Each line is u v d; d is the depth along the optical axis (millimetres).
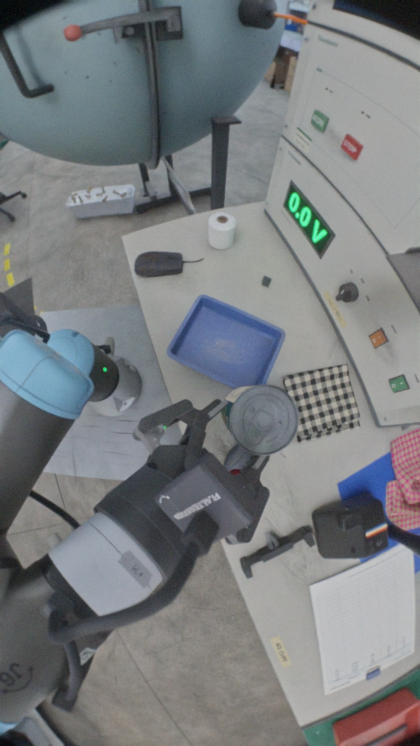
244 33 230
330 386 368
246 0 159
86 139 406
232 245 433
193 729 705
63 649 69
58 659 66
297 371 379
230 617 906
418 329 222
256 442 217
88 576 96
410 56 74
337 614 285
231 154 1563
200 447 197
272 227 445
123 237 440
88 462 459
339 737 184
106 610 91
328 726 218
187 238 437
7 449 96
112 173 1521
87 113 326
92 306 1246
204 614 911
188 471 103
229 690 789
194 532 85
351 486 338
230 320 394
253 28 224
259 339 387
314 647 275
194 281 414
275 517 331
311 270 382
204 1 154
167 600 58
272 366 351
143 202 1346
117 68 243
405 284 150
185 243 434
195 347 384
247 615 907
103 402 411
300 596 301
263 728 699
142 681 801
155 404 484
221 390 372
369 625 276
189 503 102
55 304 1254
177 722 720
